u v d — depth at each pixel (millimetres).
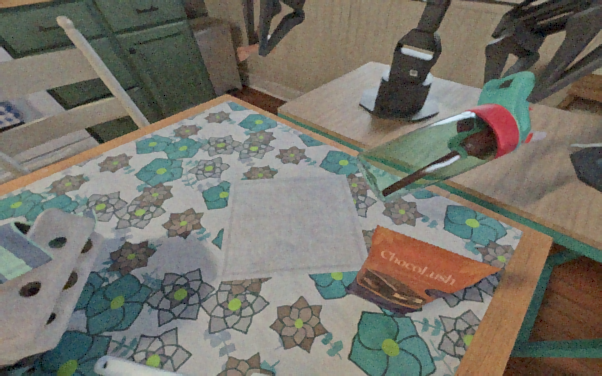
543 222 423
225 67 2005
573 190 462
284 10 1545
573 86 889
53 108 1213
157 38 1365
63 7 1060
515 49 268
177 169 487
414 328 296
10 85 562
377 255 188
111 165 496
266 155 513
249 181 461
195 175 475
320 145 534
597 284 1045
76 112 662
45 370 271
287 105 681
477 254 359
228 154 516
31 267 207
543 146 550
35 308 206
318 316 304
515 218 453
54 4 1049
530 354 734
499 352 279
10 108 1089
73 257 247
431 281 177
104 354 281
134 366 266
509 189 465
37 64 570
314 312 307
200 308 313
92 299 322
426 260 170
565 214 425
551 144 555
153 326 299
